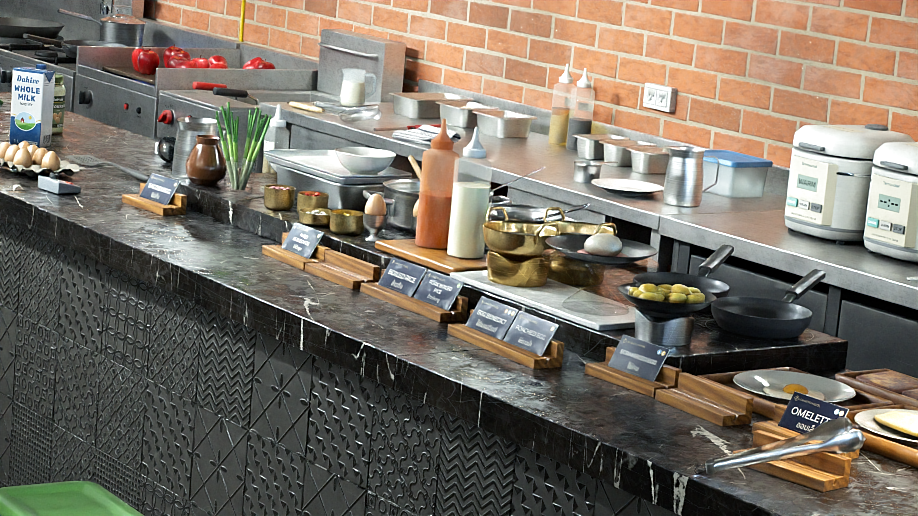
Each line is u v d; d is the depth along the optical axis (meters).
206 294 4.280
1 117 6.134
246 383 4.233
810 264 5.375
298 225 4.544
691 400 3.584
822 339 3.974
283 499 4.143
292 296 4.175
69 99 8.146
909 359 5.178
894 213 5.388
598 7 6.953
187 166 5.009
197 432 4.390
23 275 4.984
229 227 4.812
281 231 4.678
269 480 4.180
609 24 6.919
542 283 4.158
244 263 4.441
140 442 4.578
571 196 6.088
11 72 8.518
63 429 4.858
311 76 7.983
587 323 3.897
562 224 4.361
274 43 8.476
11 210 4.951
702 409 3.542
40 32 9.121
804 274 5.392
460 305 4.091
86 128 6.071
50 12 9.703
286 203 4.777
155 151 5.734
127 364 4.610
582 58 7.024
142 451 4.577
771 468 3.251
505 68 7.342
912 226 5.358
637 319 3.833
